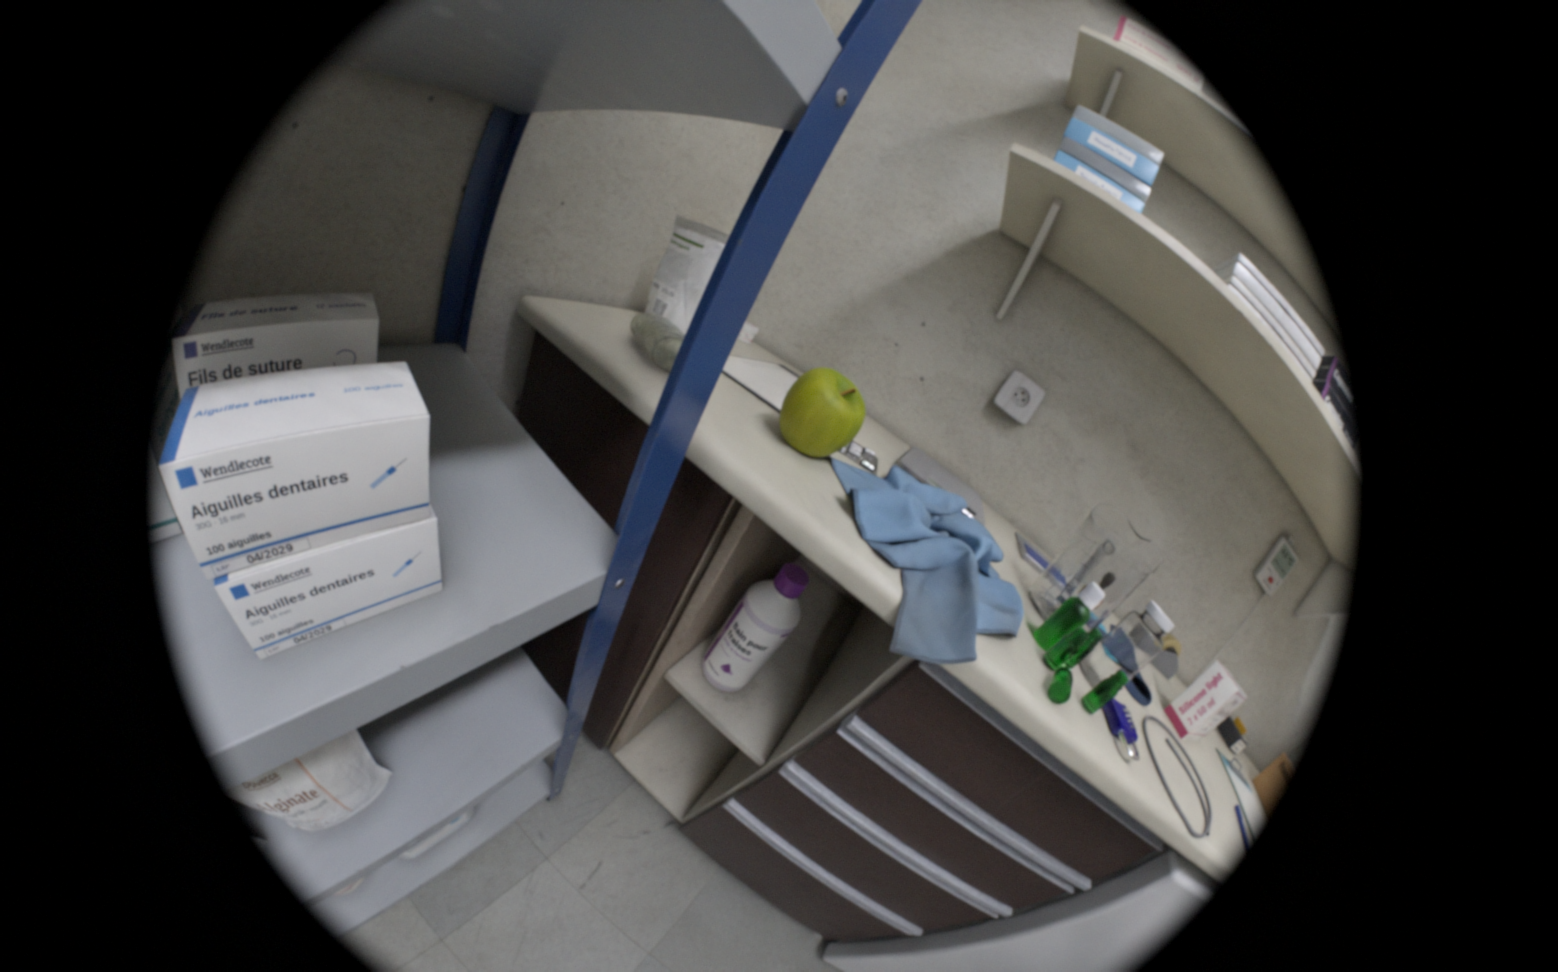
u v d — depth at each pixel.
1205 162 0.271
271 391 0.088
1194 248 0.393
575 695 0.380
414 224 0.298
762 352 0.885
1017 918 0.302
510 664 0.487
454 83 0.193
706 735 0.891
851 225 0.765
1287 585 0.363
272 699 0.086
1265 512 0.398
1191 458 0.497
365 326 0.155
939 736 0.332
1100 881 0.249
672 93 0.169
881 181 0.702
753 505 0.339
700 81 0.143
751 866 0.575
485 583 0.218
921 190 0.667
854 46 0.118
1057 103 0.446
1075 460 0.641
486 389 0.389
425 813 0.268
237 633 0.088
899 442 0.784
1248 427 0.392
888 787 0.376
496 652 0.216
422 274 0.346
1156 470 0.547
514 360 0.549
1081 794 0.255
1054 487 0.674
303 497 0.099
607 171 0.452
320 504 0.107
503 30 0.102
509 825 0.526
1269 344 0.218
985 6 0.412
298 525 0.100
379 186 0.235
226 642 0.080
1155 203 0.413
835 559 0.310
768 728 0.568
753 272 0.195
